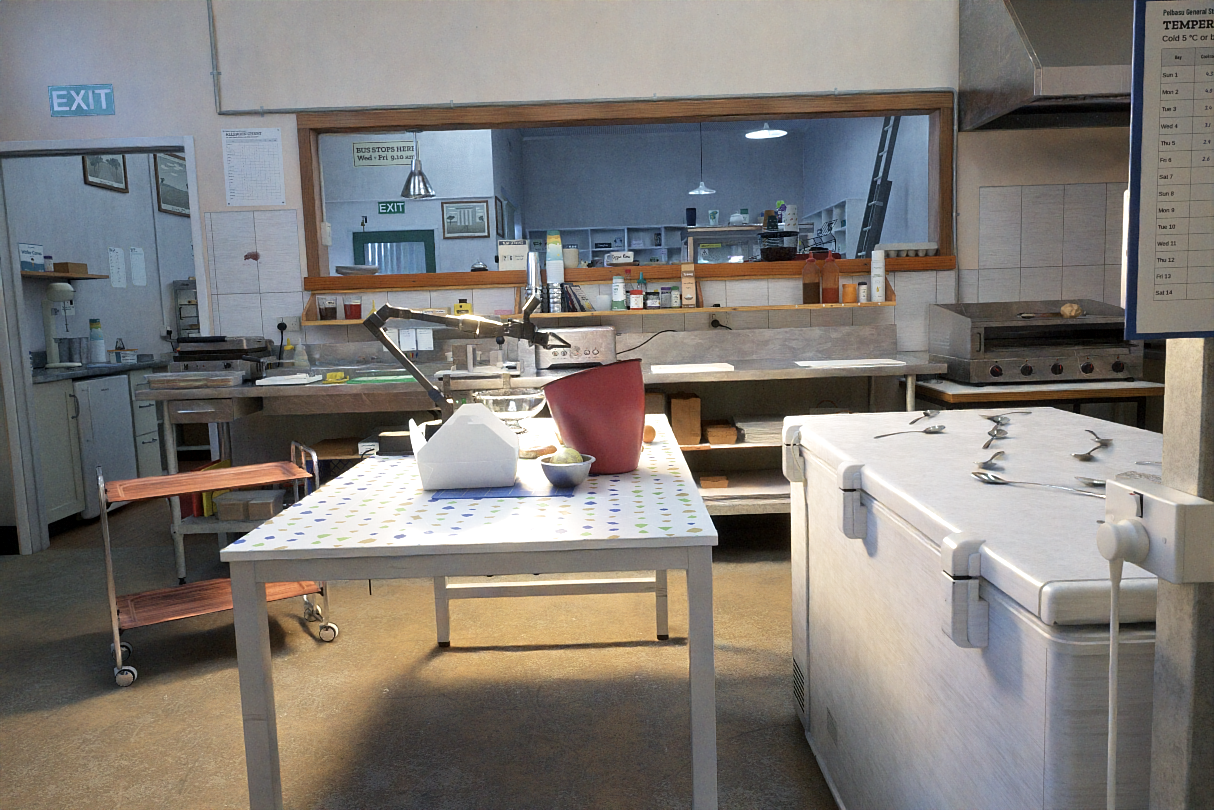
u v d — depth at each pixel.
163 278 7.408
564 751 2.419
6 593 3.997
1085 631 1.006
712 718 1.560
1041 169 4.494
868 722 1.788
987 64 4.103
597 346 4.313
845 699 1.964
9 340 4.538
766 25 4.401
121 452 5.592
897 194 9.922
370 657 3.120
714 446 4.007
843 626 1.960
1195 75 0.768
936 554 1.362
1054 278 4.550
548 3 4.378
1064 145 4.482
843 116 4.554
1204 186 0.779
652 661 3.003
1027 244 4.529
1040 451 1.827
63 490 5.036
